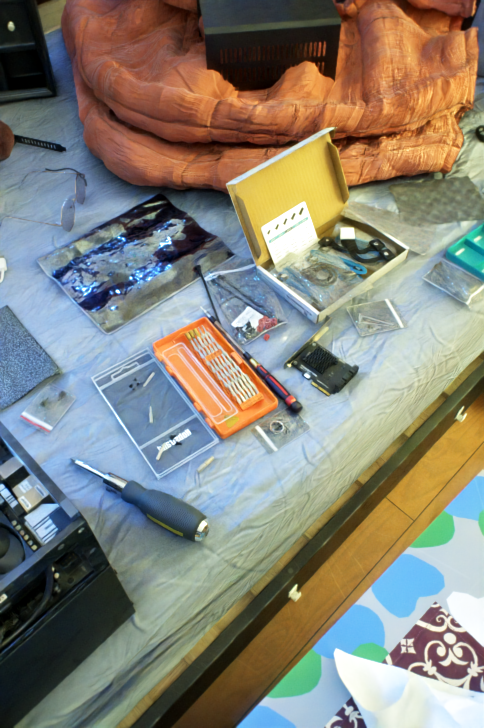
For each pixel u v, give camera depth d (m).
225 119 1.090
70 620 0.587
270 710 0.516
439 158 1.161
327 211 1.100
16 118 1.356
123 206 1.174
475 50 1.186
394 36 1.188
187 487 0.826
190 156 1.158
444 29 1.304
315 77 1.153
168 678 0.929
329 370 0.935
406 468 1.173
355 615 0.561
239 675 1.185
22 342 0.972
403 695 0.477
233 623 0.930
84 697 0.689
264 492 0.821
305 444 0.863
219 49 1.119
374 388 0.919
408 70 1.171
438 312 1.007
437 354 0.974
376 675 0.528
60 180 1.223
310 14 1.118
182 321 1.001
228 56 1.131
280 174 1.023
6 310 1.005
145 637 0.725
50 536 0.587
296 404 0.882
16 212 1.166
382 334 0.981
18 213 1.165
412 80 1.161
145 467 0.844
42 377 0.924
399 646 0.545
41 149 1.286
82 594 0.572
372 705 0.510
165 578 0.754
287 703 0.519
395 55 1.170
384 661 0.537
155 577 0.755
